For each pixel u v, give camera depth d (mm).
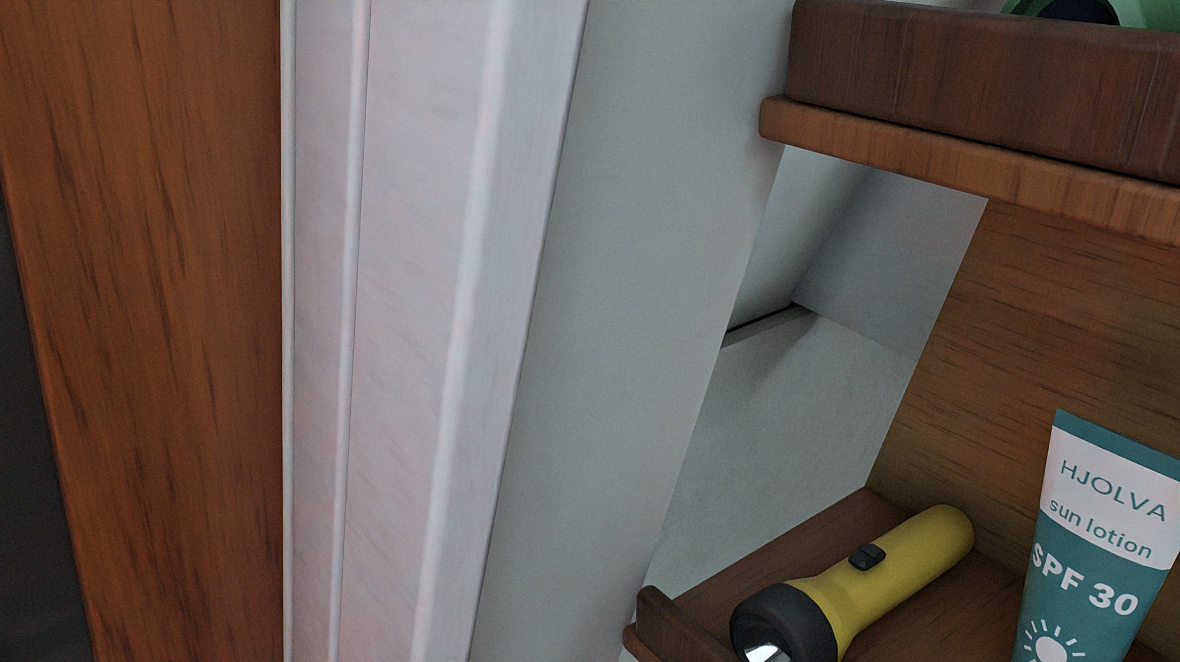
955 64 235
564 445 345
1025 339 456
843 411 1021
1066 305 434
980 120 234
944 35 235
